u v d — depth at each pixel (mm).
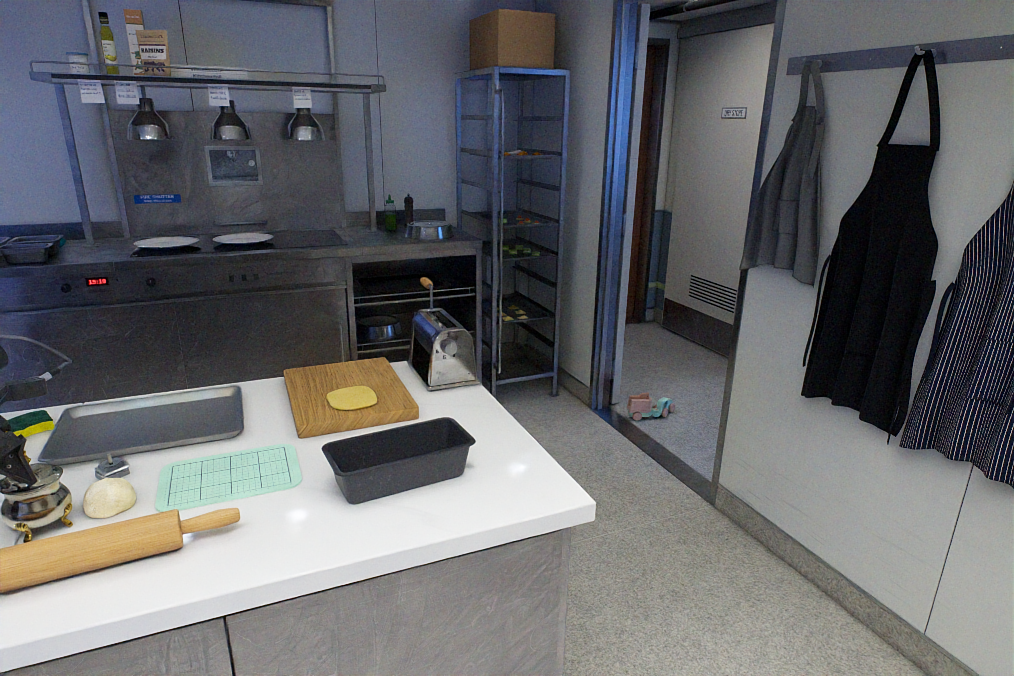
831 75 1881
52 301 2533
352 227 3463
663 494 2678
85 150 2922
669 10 3716
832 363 1951
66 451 1251
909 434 1724
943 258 1643
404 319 3627
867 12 1756
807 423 2112
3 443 898
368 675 1070
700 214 4323
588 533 2415
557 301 3446
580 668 1817
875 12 1735
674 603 2069
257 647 969
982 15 1496
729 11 3934
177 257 2658
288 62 3137
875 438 1885
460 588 1091
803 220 1963
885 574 1906
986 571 1633
